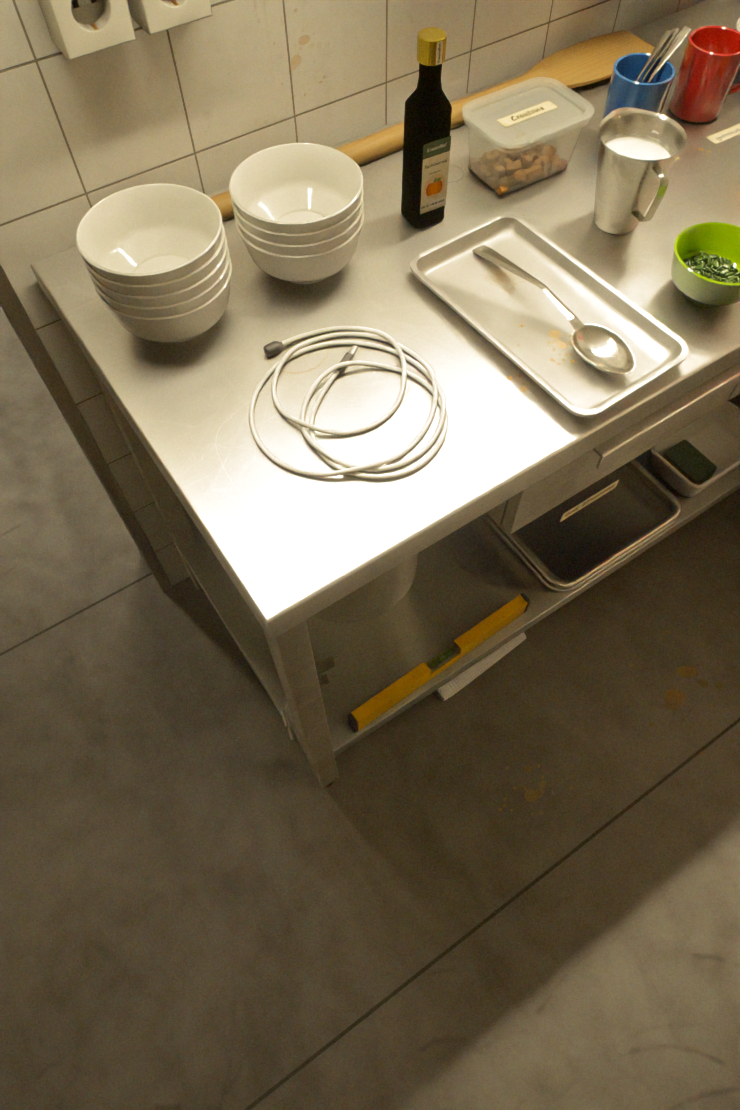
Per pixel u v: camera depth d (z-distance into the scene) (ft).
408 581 4.465
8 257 2.938
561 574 4.568
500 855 4.415
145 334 2.579
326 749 3.913
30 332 3.223
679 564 5.427
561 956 4.142
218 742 4.778
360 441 2.485
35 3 2.387
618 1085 3.840
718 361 2.692
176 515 4.451
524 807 4.556
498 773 4.663
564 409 2.550
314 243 2.605
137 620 5.229
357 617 4.424
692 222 3.065
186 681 4.993
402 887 4.330
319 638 4.434
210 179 3.189
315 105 3.216
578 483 3.108
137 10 2.483
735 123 3.434
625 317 2.756
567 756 4.714
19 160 2.701
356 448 2.470
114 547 5.540
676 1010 4.006
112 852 4.441
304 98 3.163
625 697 4.911
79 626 5.209
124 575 5.416
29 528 5.633
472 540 4.779
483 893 4.310
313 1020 3.996
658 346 2.687
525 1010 4.012
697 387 2.886
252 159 2.729
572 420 2.525
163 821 4.530
